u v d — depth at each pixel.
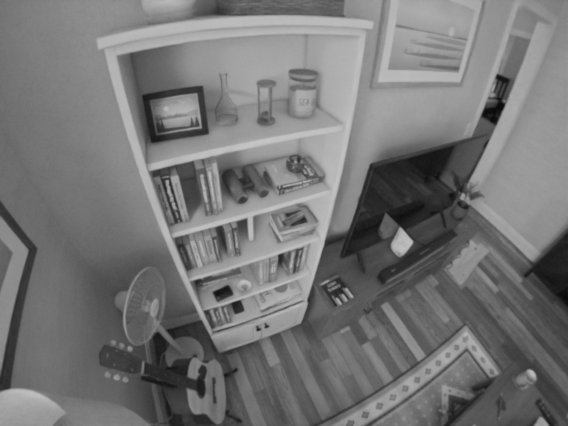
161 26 0.409
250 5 0.471
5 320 0.444
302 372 1.493
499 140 2.080
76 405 0.287
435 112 1.336
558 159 1.552
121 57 0.480
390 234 1.479
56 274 0.785
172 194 0.730
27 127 0.652
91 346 0.845
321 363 1.532
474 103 1.445
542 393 1.034
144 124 0.741
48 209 0.848
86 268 1.062
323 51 0.733
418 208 1.424
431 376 1.341
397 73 1.043
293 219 1.058
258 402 1.349
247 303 1.483
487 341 1.443
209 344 1.660
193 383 1.021
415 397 1.255
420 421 1.129
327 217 1.002
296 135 0.714
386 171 1.044
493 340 1.436
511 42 3.900
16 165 0.674
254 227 1.148
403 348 1.542
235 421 1.255
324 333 1.458
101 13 0.560
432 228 1.656
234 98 0.849
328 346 1.623
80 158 0.797
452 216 1.736
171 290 1.461
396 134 1.322
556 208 1.637
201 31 0.452
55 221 0.885
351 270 1.445
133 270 1.239
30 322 0.549
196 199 0.893
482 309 1.658
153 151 0.651
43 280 0.689
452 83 1.201
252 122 0.763
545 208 1.749
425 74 1.105
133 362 0.738
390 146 1.366
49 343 0.597
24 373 0.440
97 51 0.621
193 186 0.948
